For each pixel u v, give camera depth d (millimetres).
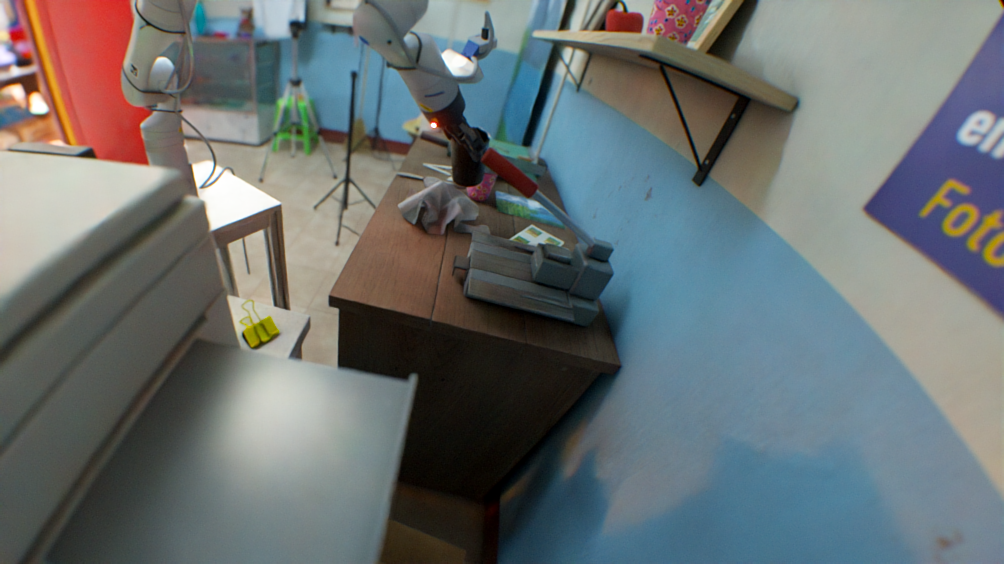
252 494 258
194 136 3126
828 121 246
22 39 2337
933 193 151
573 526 587
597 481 561
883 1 171
